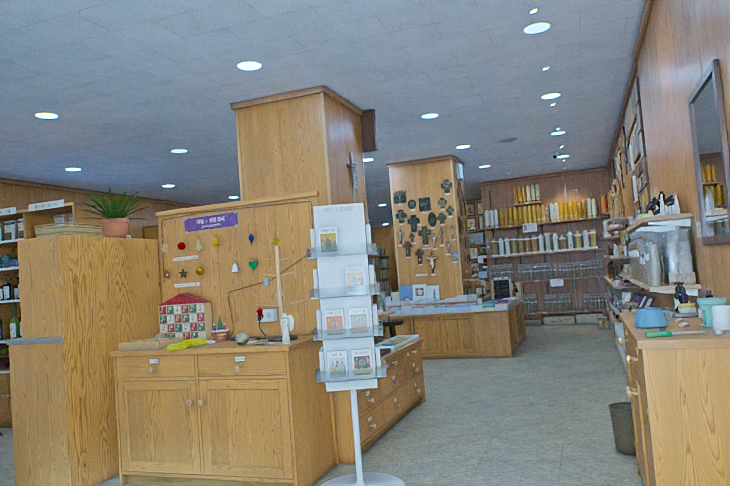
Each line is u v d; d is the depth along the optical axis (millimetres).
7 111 4971
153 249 4242
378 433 4122
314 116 4979
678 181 3398
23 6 3226
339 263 3062
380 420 4072
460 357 7500
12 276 5858
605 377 5613
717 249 2580
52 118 5238
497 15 3818
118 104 5014
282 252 3749
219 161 7606
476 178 10785
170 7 3368
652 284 3159
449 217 8361
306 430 3288
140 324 4051
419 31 3976
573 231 10742
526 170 10305
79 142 6143
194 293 3968
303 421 3264
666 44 3356
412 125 6515
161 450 3448
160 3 3312
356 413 3137
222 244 3902
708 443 1998
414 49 4291
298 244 3712
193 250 3979
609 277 9003
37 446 3498
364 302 3052
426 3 3568
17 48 3754
